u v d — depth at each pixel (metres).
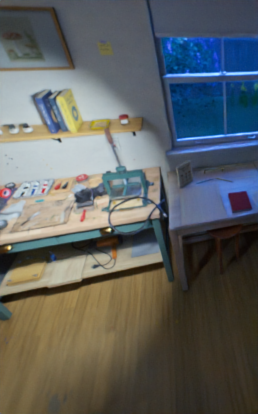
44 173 1.969
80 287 2.173
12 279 1.910
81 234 1.697
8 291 1.878
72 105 1.683
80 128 1.741
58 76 1.645
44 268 2.030
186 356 1.803
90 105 1.795
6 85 1.592
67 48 1.569
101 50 1.633
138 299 2.114
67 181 1.957
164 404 1.589
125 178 1.767
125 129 1.760
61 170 1.995
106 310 2.030
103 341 1.853
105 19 1.552
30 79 1.611
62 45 1.543
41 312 1.994
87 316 1.987
